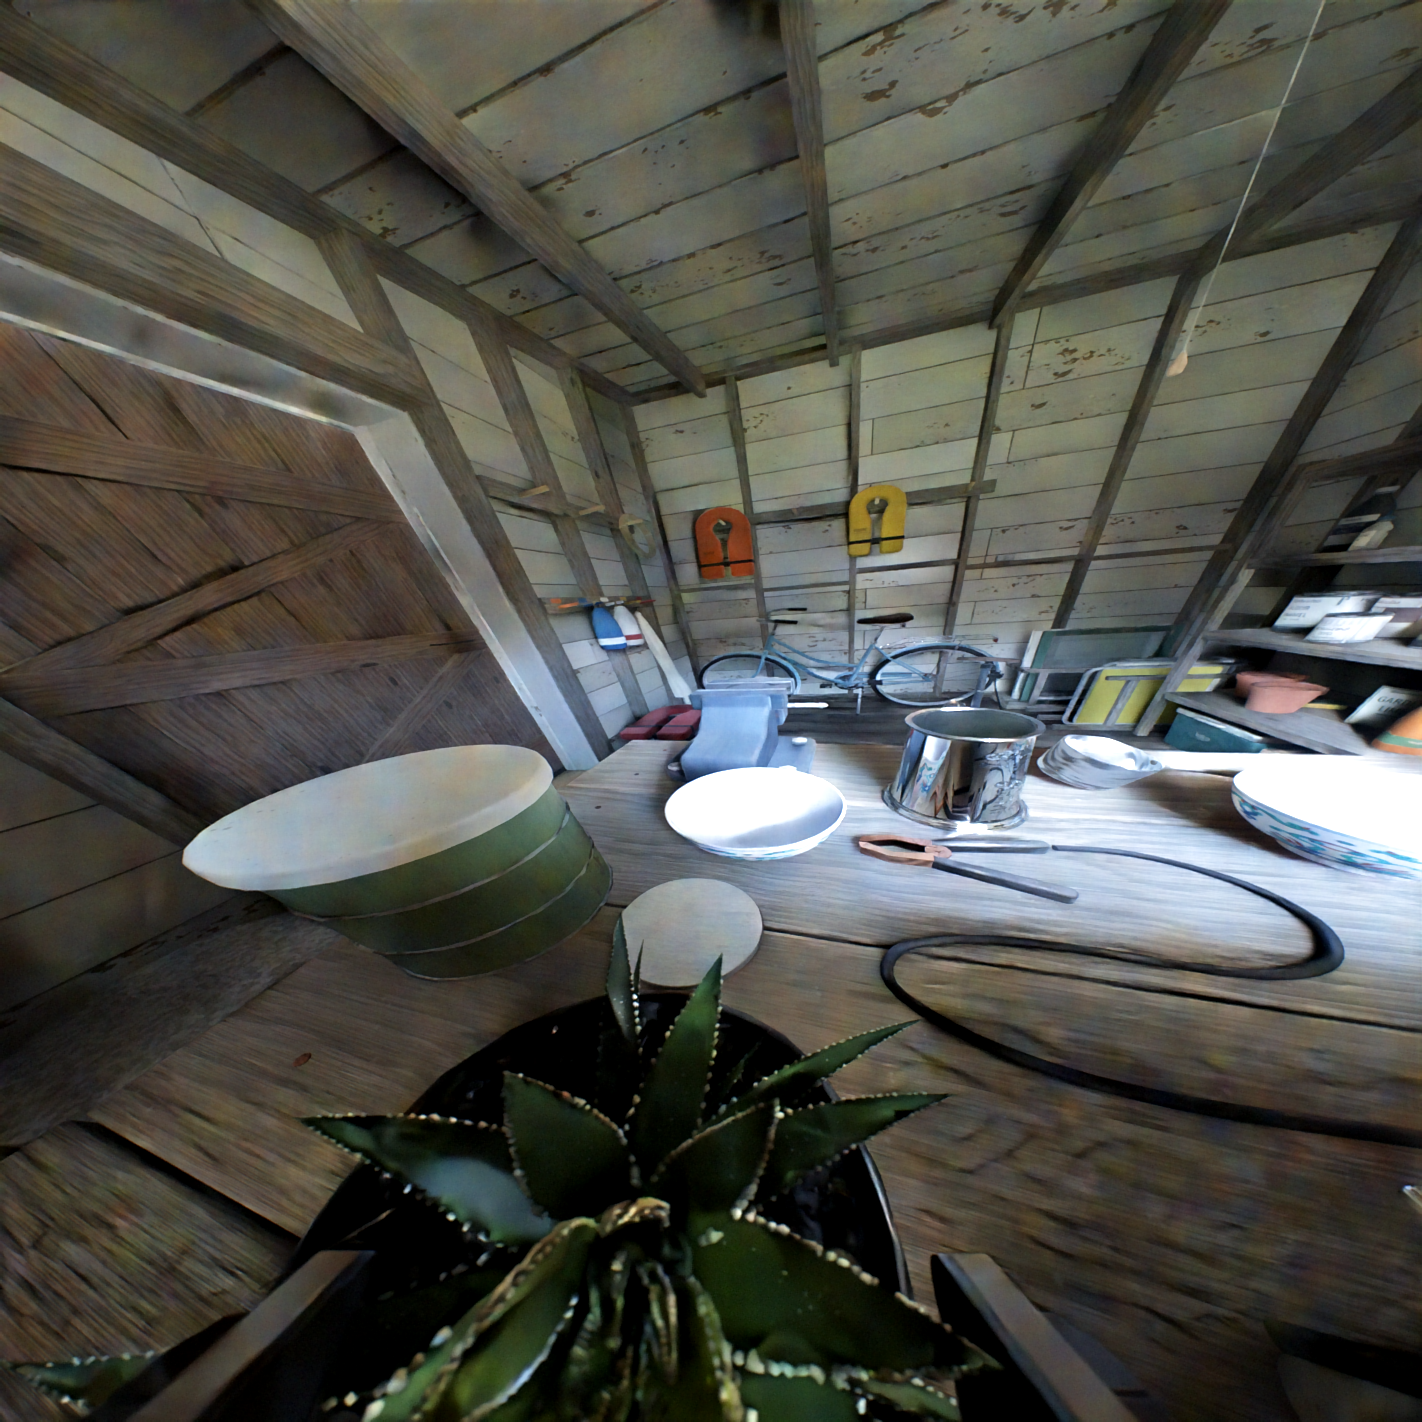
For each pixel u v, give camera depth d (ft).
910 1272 0.344
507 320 4.166
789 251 3.736
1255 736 4.387
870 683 7.500
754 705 1.312
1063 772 1.062
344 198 2.716
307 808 0.572
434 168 2.317
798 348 5.675
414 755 0.772
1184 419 5.508
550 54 2.089
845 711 8.490
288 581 3.265
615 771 1.464
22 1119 1.386
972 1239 0.359
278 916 2.298
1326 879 0.720
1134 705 6.071
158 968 1.978
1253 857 0.787
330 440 3.511
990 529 6.844
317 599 3.444
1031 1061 0.475
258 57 1.962
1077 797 1.047
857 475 6.544
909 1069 0.489
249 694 3.065
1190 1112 0.425
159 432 2.647
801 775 1.020
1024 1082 0.467
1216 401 5.337
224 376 2.788
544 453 4.695
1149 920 0.666
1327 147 3.255
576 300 4.057
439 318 3.788
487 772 0.653
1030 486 6.348
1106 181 3.373
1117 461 5.807
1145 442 5.740
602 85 2.253
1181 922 0.658
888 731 7.095
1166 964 0.579
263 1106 0.506
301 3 1.671
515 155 2.573
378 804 0.565
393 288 3.409
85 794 2.049
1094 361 5.347
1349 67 2.668
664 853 0.955
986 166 3.084
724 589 8.556
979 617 7.841
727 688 1.539
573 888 0.712
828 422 6.382
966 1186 0.391
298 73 2.041
